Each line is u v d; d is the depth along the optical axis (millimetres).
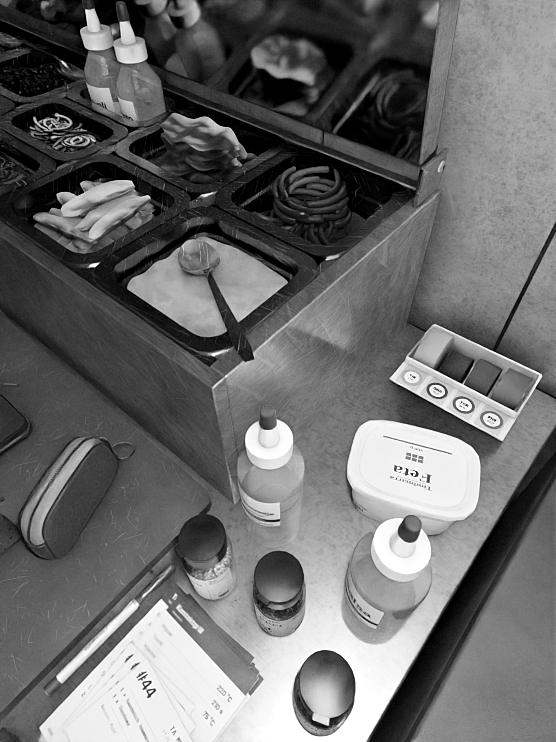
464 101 505
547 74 448
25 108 702
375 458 512
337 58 517
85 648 464
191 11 605
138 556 509
